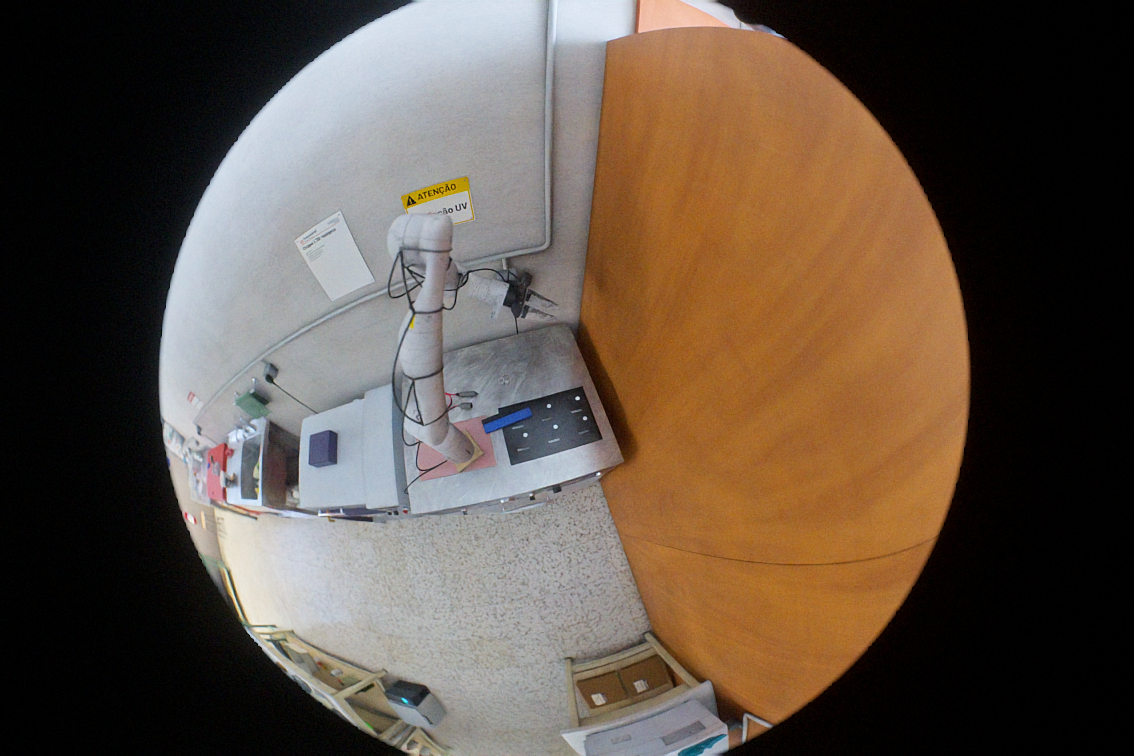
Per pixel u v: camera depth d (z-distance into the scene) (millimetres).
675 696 363
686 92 188
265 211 211
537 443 855
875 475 114
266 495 657
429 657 865
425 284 364
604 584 1332
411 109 272
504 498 785
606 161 524
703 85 151
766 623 243
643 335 670
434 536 1434
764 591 287
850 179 67
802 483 246
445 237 338
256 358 548
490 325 1071
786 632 171
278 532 1040
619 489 1257
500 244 753
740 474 395
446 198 546
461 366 996
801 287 209
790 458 273
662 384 636
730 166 225
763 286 271
